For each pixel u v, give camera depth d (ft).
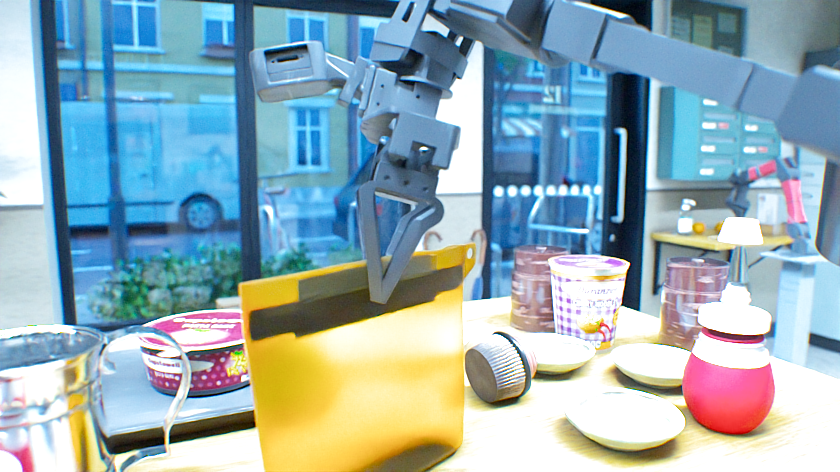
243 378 1.769
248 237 7.839
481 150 8.607
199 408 1.630
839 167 1.382
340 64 1.197
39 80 6.394
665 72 0.834
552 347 2.121
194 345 1.679
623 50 0.881
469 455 1.403
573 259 2.263
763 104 0.739
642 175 9.958
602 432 1.361
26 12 6.071
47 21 6.547
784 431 1.497
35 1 6.296
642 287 10.294
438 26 8.083
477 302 2.953
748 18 10.614
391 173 1.107
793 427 1.518
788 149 11.545
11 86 6.104
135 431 1.375
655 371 1.885
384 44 1.210
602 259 2.261
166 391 1.704
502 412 1.649
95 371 1.050
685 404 1.685
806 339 8.147
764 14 10.786
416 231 1.133
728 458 1.365
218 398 1.704
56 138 6.743
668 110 9.713
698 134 9.188
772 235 9.576
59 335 1.160
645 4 9.583
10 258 6.303
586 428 1.388
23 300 6.406
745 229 1.440
